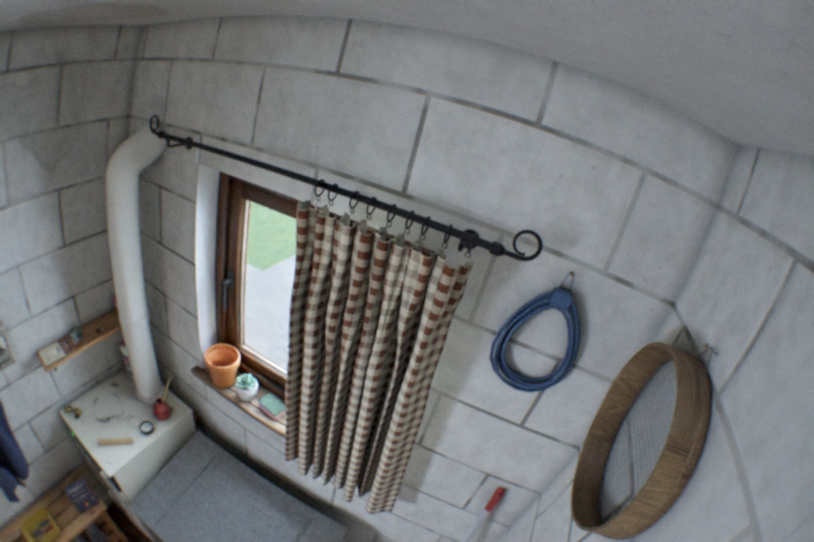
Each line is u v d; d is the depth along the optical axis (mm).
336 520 1448
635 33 291
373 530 1369
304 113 848
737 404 339
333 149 852
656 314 698
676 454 374
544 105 656
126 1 503
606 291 728
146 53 987
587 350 785
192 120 992
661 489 371
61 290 1063
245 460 1556
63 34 675
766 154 406
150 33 953
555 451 904
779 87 193
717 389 402
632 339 736
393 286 743
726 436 333
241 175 982
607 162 646
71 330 1126
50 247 967
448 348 917
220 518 1182
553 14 345
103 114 997
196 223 1125
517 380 846
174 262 1242
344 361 868
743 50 182
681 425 387
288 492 1510
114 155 940
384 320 777
